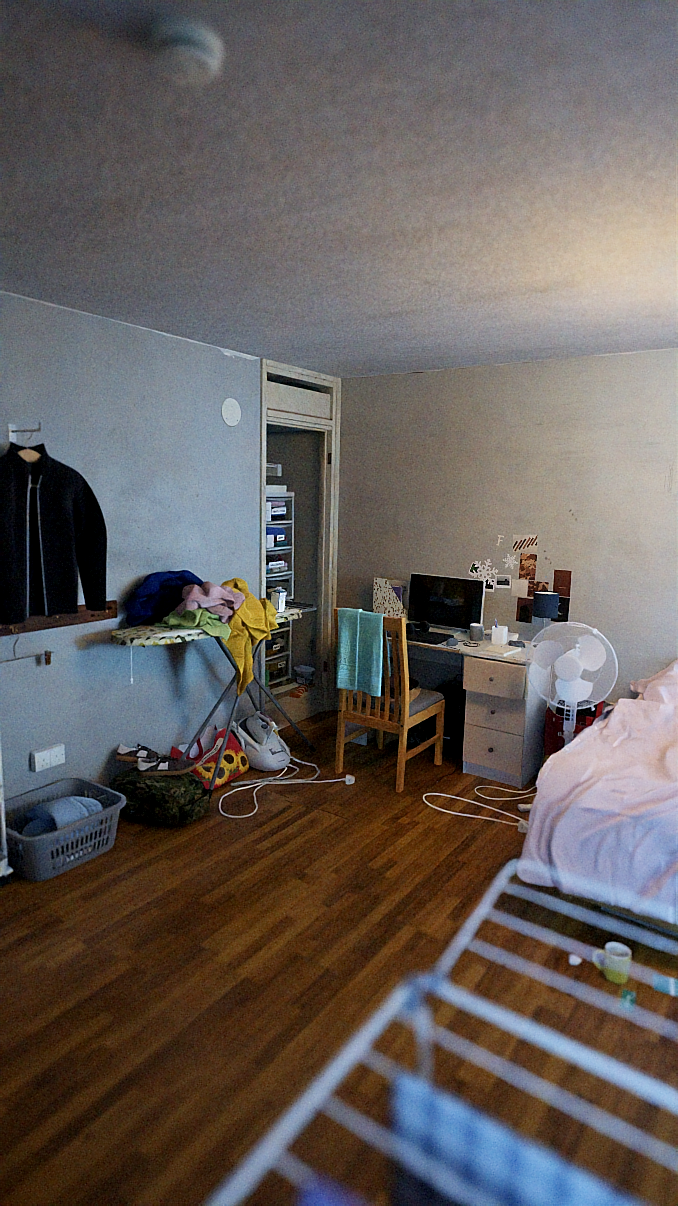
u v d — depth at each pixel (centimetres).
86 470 311.5
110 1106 175.1
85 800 293.8
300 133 146.2
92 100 135.6
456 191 172.3
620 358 358.9
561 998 216.7
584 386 371.0
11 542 266.4
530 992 219.0
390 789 366.3
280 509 465.6
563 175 162.3
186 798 319.4
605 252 212.5
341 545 477.3
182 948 235.8
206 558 379.5
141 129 146.2
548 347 349.9
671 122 138.4
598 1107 178.3
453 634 415.5
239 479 393.8
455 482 421.7
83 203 185.3
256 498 407.5
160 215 192.2
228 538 391.9
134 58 122.0
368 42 116.1
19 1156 161.5
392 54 119.1
